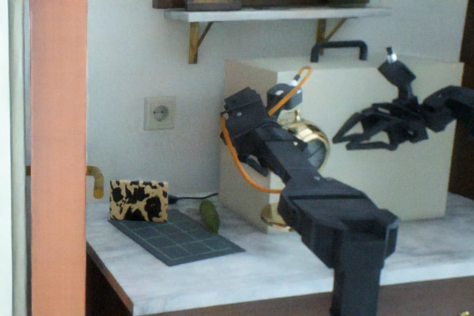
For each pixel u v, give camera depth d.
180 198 1.506
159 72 1.502
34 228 0.405
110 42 1.455
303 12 1.423
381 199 1.389
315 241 0.715
